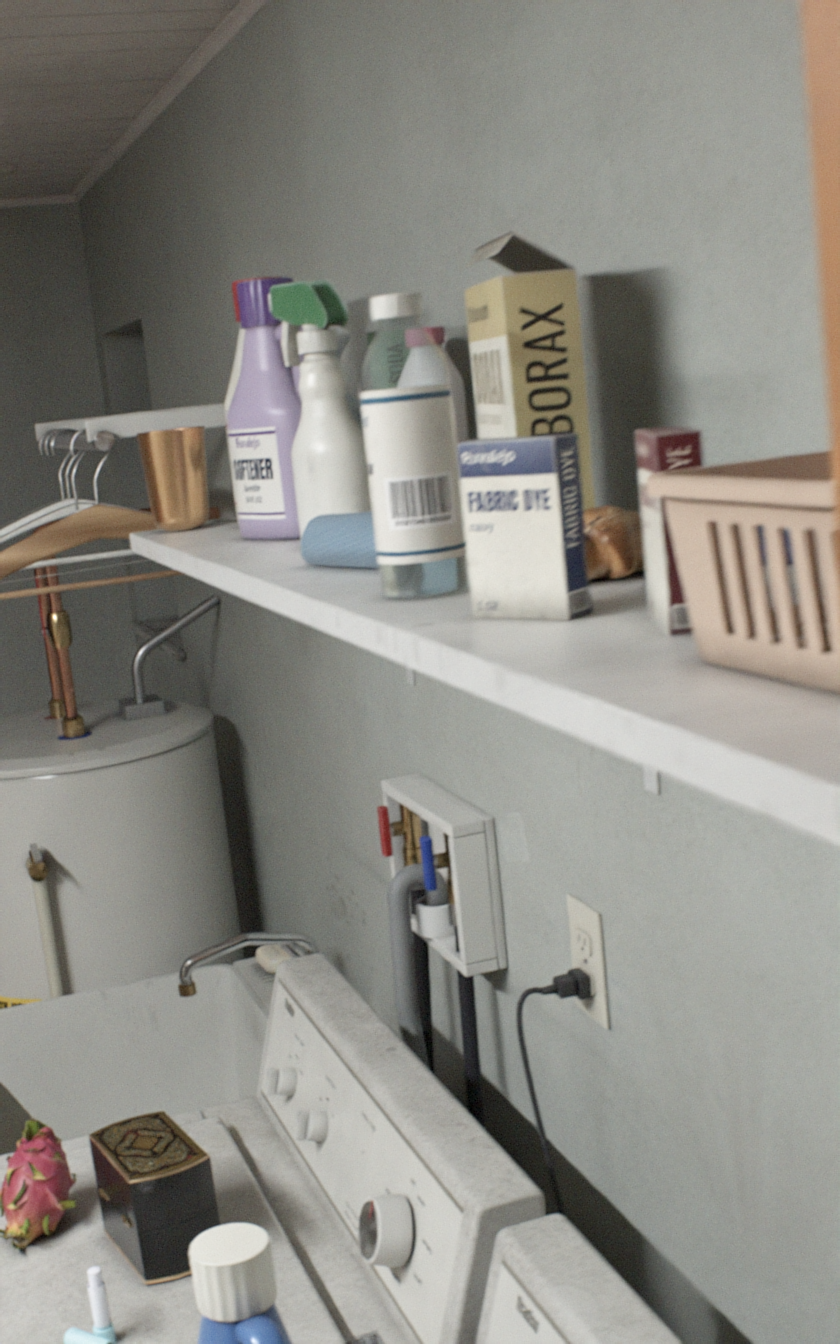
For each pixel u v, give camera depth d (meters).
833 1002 1.101
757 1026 1.212
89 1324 1.474
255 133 2.170
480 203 1.470
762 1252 1.259
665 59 1.113
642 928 1.384
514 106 1.364
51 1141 1.673
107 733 2.718
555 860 1.552
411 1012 1.813
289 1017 1.898
